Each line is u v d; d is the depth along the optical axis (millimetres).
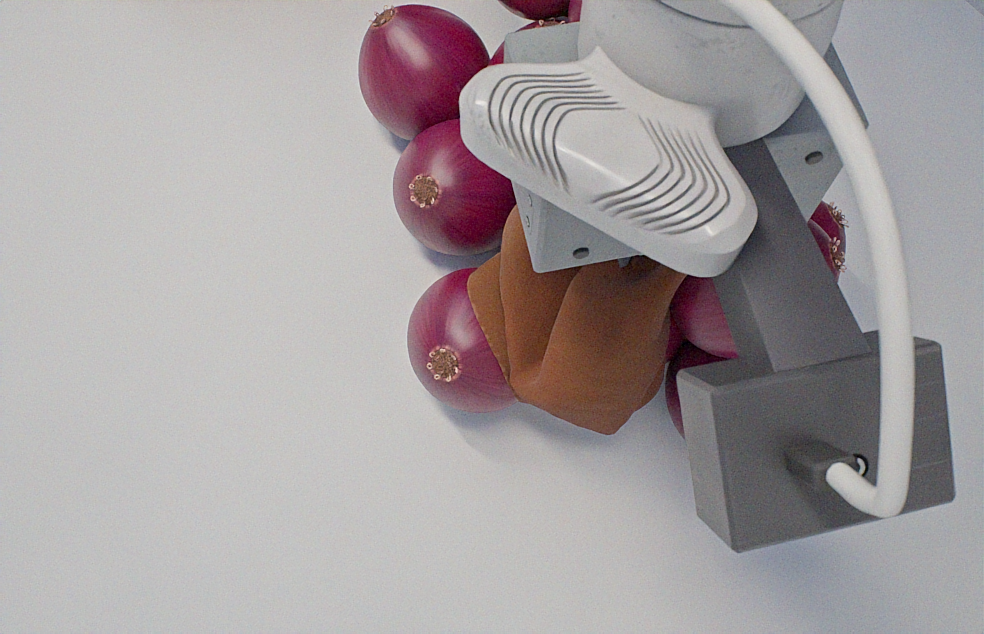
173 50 574
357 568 480
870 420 238
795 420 236
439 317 443
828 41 253
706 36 234
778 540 240
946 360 505
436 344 439
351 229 535
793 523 239
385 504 489
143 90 566
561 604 472
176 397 509
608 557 479
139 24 580
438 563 480
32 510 492
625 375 412
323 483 493
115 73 570
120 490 494
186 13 582
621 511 485
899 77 557
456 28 494
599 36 262
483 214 470
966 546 475
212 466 497
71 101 565
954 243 525
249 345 516
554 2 465
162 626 473
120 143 556
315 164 548
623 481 490
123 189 546
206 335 519
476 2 579
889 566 473
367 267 528
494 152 263
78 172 551
